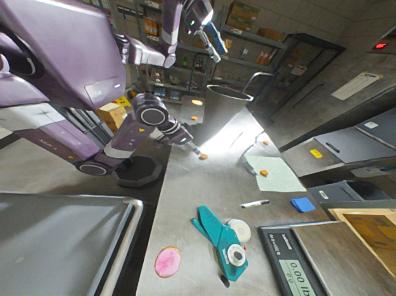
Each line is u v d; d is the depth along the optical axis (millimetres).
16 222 301
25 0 169
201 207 366
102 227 328
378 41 1049
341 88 1252
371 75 1057
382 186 1323
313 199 525
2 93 174
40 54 201
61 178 1099
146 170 1089
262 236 359
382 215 420
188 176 479
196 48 1816
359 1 1619
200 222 359
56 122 241
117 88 405
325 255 309
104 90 352
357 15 1735
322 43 1739
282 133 1898
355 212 520
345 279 280
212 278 282
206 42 443
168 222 347
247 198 460
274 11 1701
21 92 192
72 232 309
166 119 235
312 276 283
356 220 477
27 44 186
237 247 303
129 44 412
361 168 1140
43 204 339
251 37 1698
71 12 223
